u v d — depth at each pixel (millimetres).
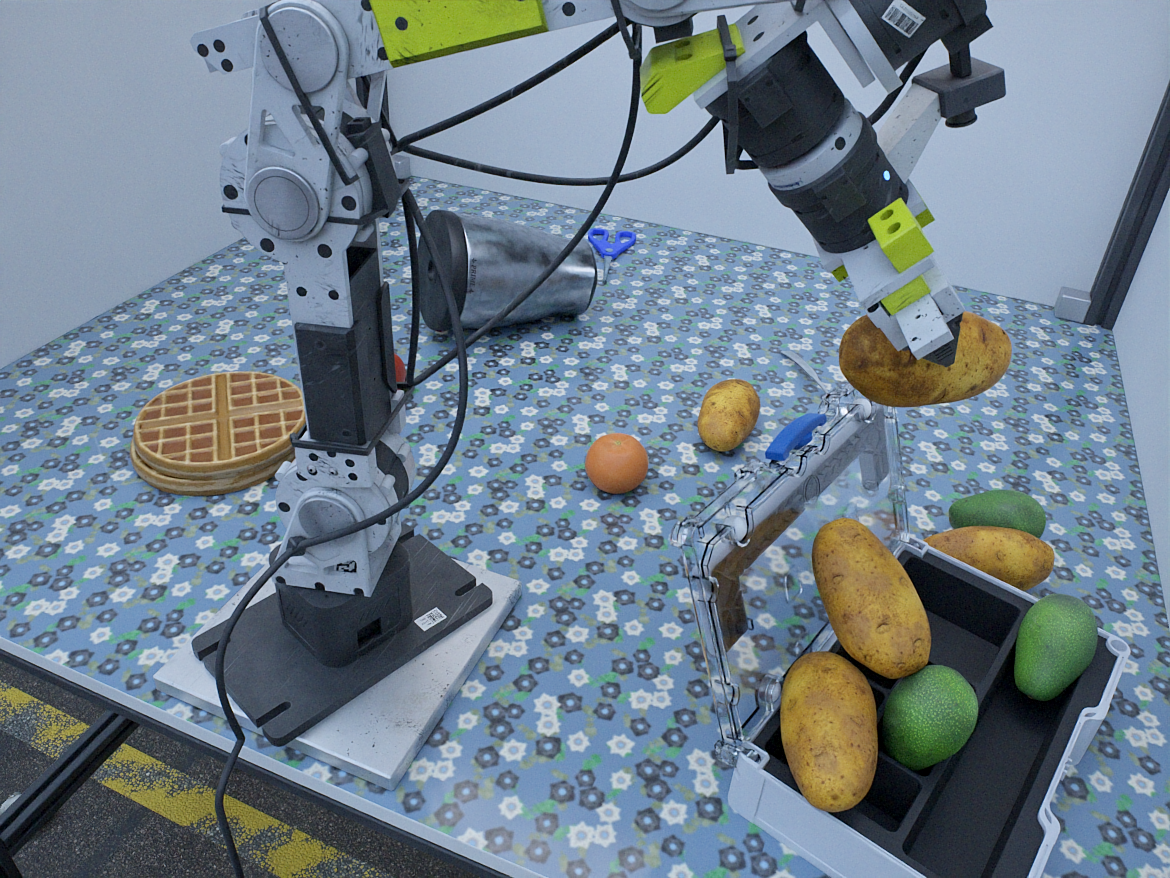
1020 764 680
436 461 958
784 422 1055
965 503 887
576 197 1563
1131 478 1001
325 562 651
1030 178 1279
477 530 872
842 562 636
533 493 923
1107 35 1157
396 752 646
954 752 603
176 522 857
